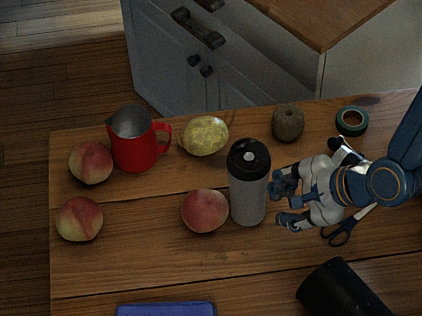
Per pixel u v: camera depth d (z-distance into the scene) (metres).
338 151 1.374
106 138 1.468
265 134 1.461
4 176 2.325
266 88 1.805
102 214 1.317
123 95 2.503
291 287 1.268
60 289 1.279
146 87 2.426
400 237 1.317
